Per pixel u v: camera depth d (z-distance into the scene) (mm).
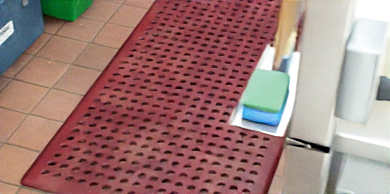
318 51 938
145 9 3091
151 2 3136
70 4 2942
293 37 1074
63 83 2678
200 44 2864
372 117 1127
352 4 883
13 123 2499
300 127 1023
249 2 3140
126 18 3033
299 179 1084
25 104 2580
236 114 1019
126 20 3021
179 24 2977
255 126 1000
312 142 1032
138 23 2994
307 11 908
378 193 1291
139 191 2232
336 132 1100
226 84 2675
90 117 2506
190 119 2503
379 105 1150
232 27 2963
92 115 2514
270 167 2328
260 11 3062
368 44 913
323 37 923
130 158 2346
